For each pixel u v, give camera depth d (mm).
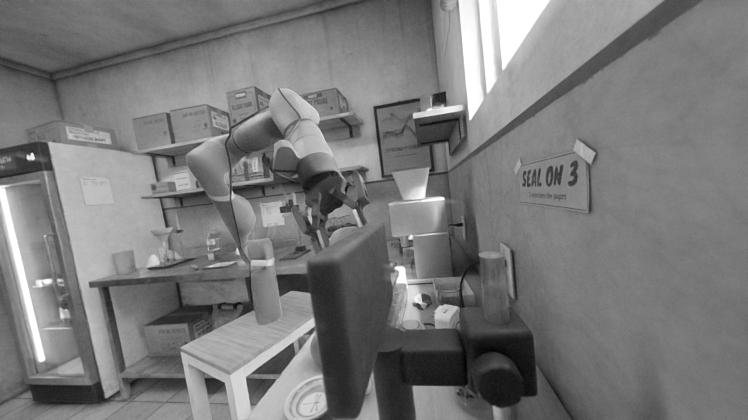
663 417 207
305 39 1802
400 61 1714
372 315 222
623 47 206
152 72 2024
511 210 522
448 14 1013
